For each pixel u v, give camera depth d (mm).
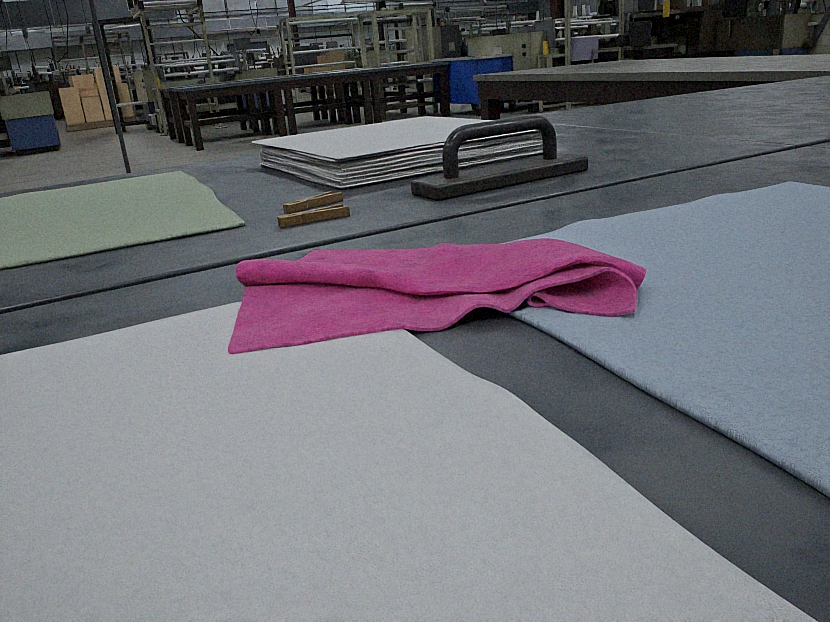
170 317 455
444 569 215
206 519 248
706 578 199
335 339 397
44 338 452
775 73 2400
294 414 318
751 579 197
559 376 340
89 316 487
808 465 246
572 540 221
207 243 663
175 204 855
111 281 567
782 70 2410
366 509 247
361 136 1048
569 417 302
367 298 451
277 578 217
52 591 218
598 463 259
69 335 453
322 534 235
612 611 192
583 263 423
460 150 939
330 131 1161
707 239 525
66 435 316
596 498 239
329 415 314
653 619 187
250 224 726
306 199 778
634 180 796
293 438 298
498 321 414
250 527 242
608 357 343
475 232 616
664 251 505
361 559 222
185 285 538
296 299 461
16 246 710
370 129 1138
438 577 212
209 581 218
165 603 210
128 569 226
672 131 1132
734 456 264
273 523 243
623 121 1315
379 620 197
